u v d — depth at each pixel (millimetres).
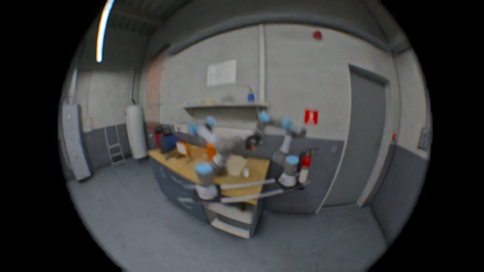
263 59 960
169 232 667
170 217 909
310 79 867
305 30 734
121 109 1789
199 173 509
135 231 384
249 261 495
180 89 1463
